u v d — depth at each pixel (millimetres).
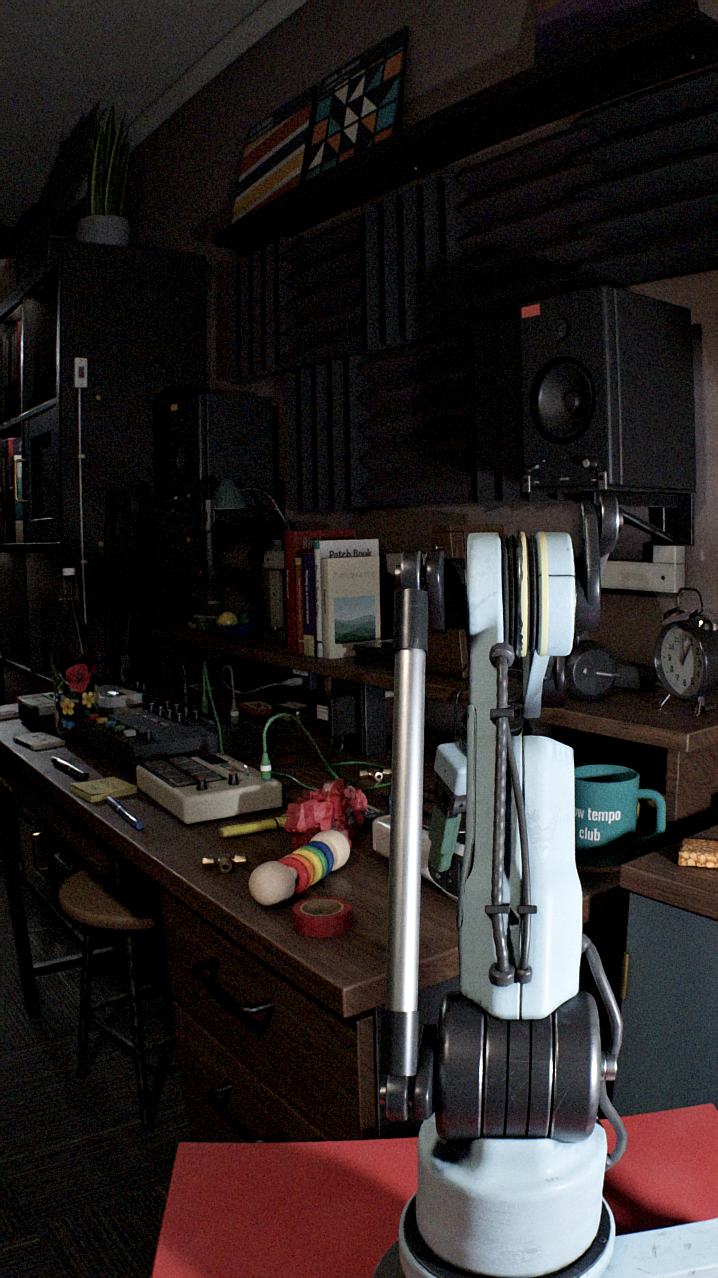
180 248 2474
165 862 1053
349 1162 654
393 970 411
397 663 454
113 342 2140
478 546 491
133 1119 1646
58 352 2083
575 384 1125
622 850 1002
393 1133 818
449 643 1416
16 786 1752
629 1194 596
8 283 2724
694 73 1117
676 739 1025
